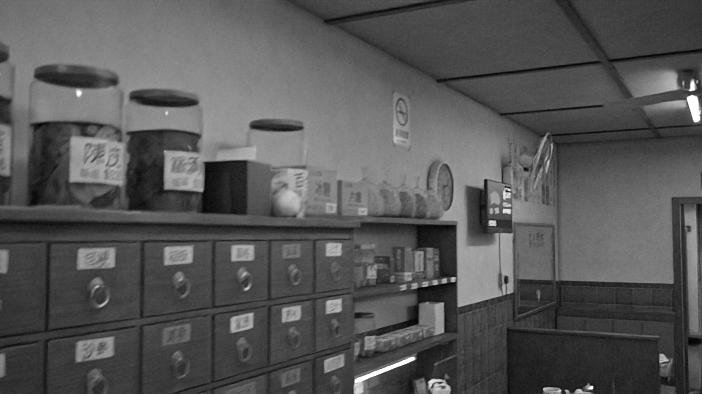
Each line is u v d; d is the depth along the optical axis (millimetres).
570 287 6425
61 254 1187
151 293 1369
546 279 5983
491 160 4712
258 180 1803
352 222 2068
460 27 2877
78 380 1211
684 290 6053
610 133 5878
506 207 4556
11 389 1098
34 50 1606
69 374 1195
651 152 6142
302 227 1867
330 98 2808
